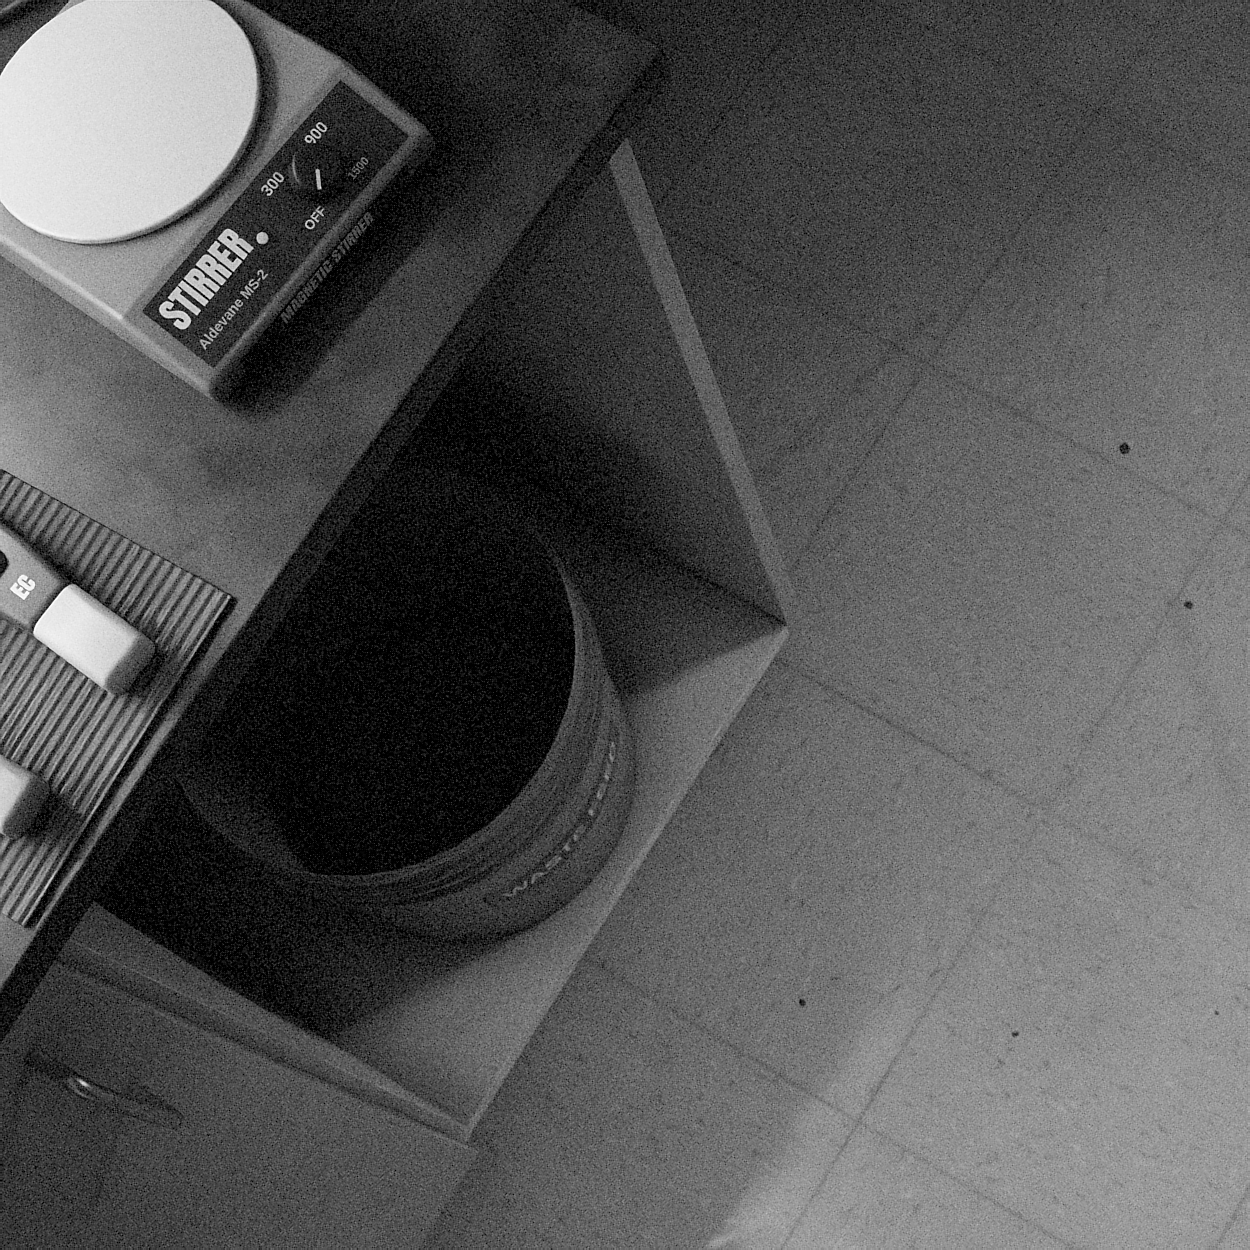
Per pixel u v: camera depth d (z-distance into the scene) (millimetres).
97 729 918
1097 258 1972
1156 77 2017
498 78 998
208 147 932
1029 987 1815
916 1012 1809
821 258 1969
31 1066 983
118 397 958
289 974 1691
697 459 1482
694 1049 1800
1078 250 1974
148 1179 1155
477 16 1006
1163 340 1953
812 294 1961
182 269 928
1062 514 1913
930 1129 1787
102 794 911
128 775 917
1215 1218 1772
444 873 1463
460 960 1695
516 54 1001
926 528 1909
